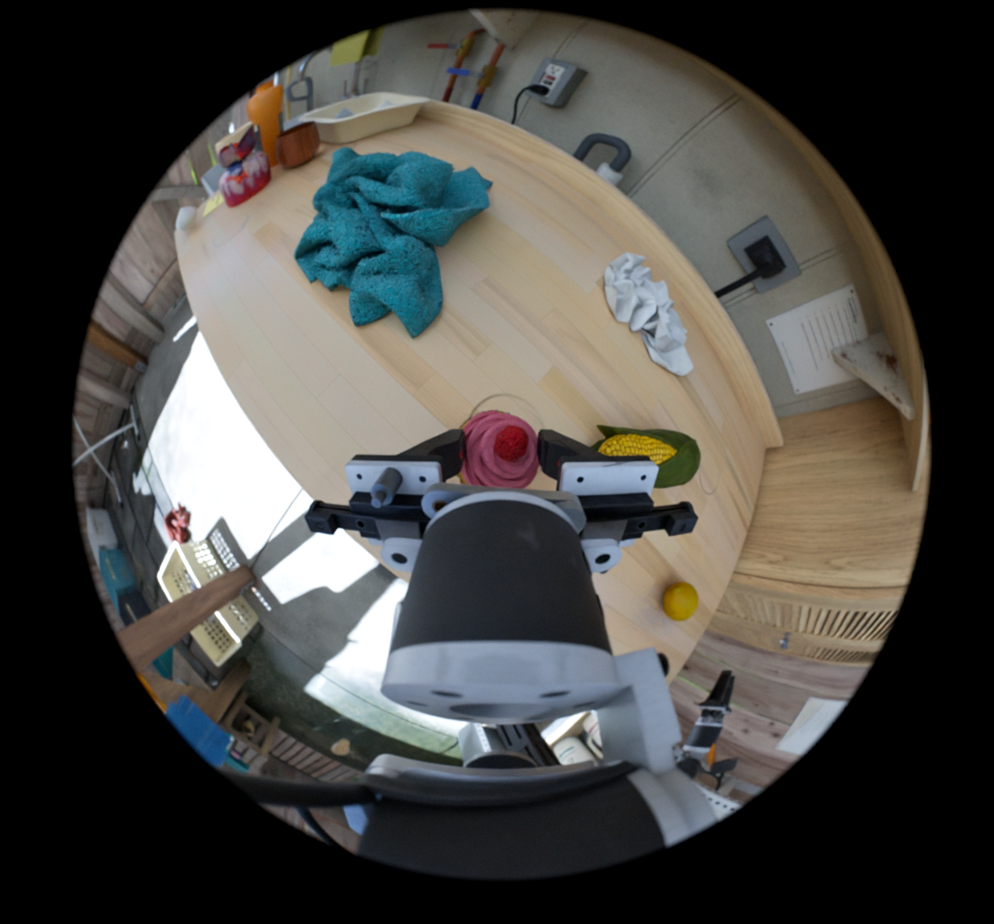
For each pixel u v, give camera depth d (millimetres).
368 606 940
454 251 237
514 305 249
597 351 274
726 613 479
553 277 270
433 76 173
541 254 270
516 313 249
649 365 299
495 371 235
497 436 158
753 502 378
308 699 699
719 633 677
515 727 361
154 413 570
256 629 714
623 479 104
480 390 229
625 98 136
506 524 65
